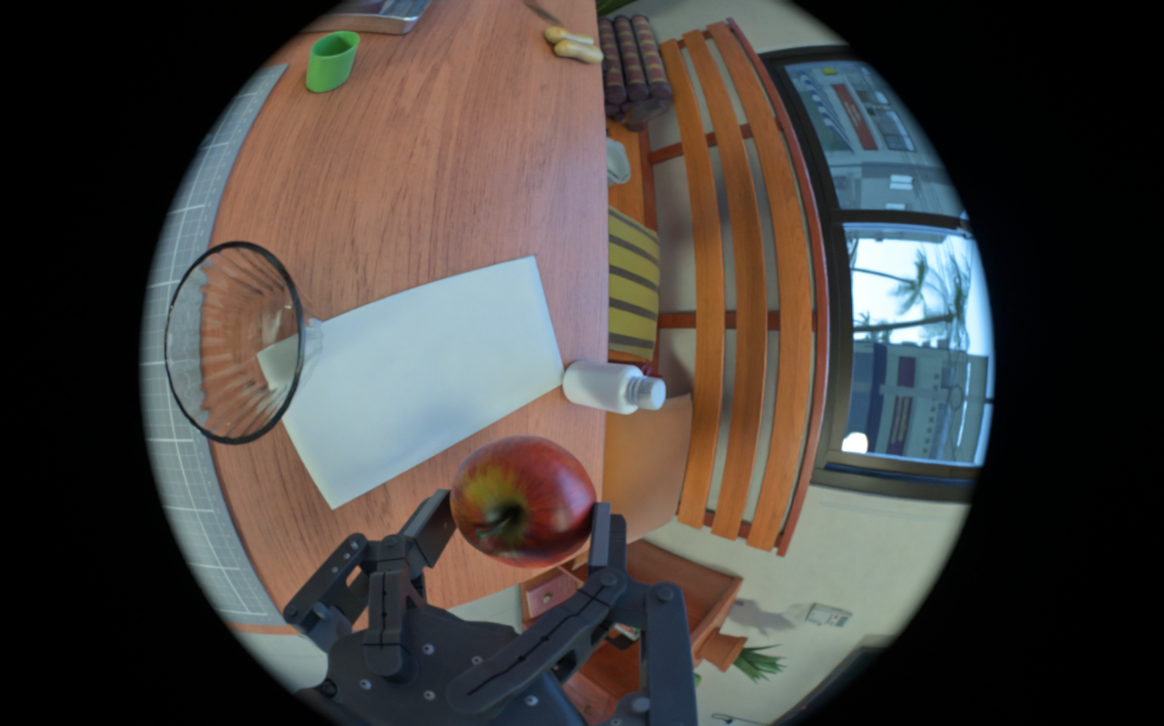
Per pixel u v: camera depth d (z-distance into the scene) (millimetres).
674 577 764
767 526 617
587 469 305
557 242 260
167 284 52
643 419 592
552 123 243
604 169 293
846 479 508
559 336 270
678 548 881
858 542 429
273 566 108
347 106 122
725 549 750
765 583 625
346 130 128
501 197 220
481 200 209
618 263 634
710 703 621
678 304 885
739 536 693
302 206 123
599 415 310
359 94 124
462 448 216
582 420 295
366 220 156
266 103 70
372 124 140
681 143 766
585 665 817
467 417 217
